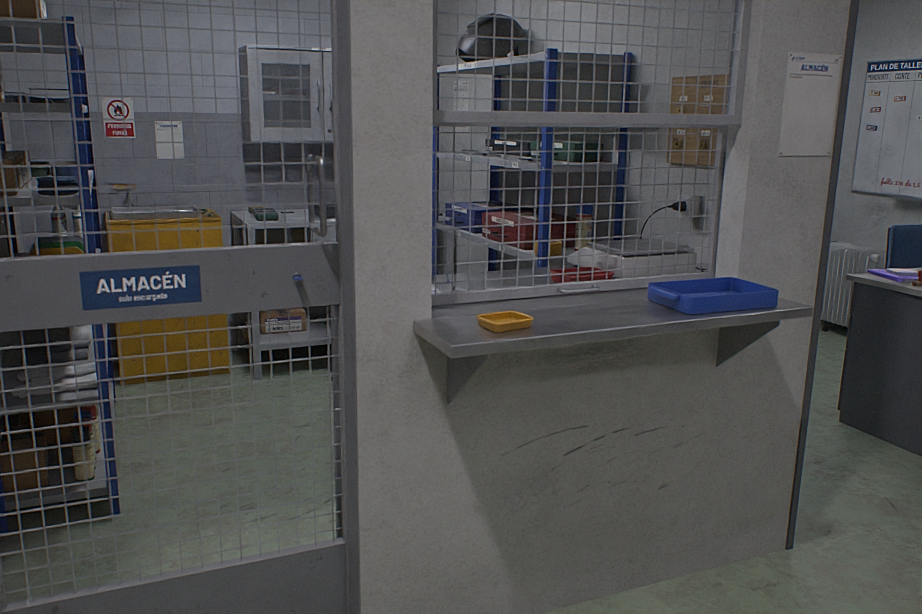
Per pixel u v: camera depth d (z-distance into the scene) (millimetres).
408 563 2185
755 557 2730
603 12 3215
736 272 2431
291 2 4680
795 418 2662
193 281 1899
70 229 4480
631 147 3116
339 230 2015
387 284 1982
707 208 2746
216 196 4751
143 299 1863
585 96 3385
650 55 2963
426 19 1875
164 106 4533
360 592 2145
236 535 2829
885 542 2837
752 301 2175
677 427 2464
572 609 2429
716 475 2575
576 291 2293
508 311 2030
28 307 1772
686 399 2454
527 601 2380
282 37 4702
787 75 2331
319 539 2810
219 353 4512
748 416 2574
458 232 3835
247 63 4381
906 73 5195
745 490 2643
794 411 2653
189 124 4605
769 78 2310
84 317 1822
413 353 2052
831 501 3137
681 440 2482
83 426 2952
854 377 3861
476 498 2227
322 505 3054
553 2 3560
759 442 2620
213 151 4689
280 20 4677
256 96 4431
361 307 1968
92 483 2946
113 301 1838
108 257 1814
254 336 4407
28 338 3547
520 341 1878
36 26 2520
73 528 2863
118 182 4525
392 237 1960
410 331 2035
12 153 2963
